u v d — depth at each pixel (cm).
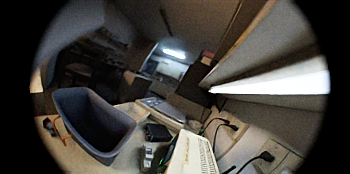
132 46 280.8
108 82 213.2
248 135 18.9
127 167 9.2
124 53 265.0
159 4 97.1
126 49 260.5
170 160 10.1
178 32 200.2
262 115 17.9
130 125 14.4
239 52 8.1
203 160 11.8
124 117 15.2
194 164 10.1
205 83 43.4
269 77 6.2
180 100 76.7
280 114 10.1
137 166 11.1
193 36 193.9
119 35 190.2
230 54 9.8
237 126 25.8
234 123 29.1
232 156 17.8
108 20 110.9
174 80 486.6
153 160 16.0
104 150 9.7
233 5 50.3
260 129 15.3
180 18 135.2
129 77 146.7
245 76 11.1
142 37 295.9
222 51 43.1
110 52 201.1
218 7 69.0
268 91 6.2
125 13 134.1
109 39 165.2
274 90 5.1
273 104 13.7
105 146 11.1
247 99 27.6
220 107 60.7
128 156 13.1
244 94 24.0
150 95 368.7
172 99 77.8
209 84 40.6
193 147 16.4
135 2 87.4
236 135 22.7
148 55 317.3
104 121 13.4
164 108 47.6
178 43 273.0
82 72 52.3
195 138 21.6
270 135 9.9
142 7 109.4
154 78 441.2
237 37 25.3
